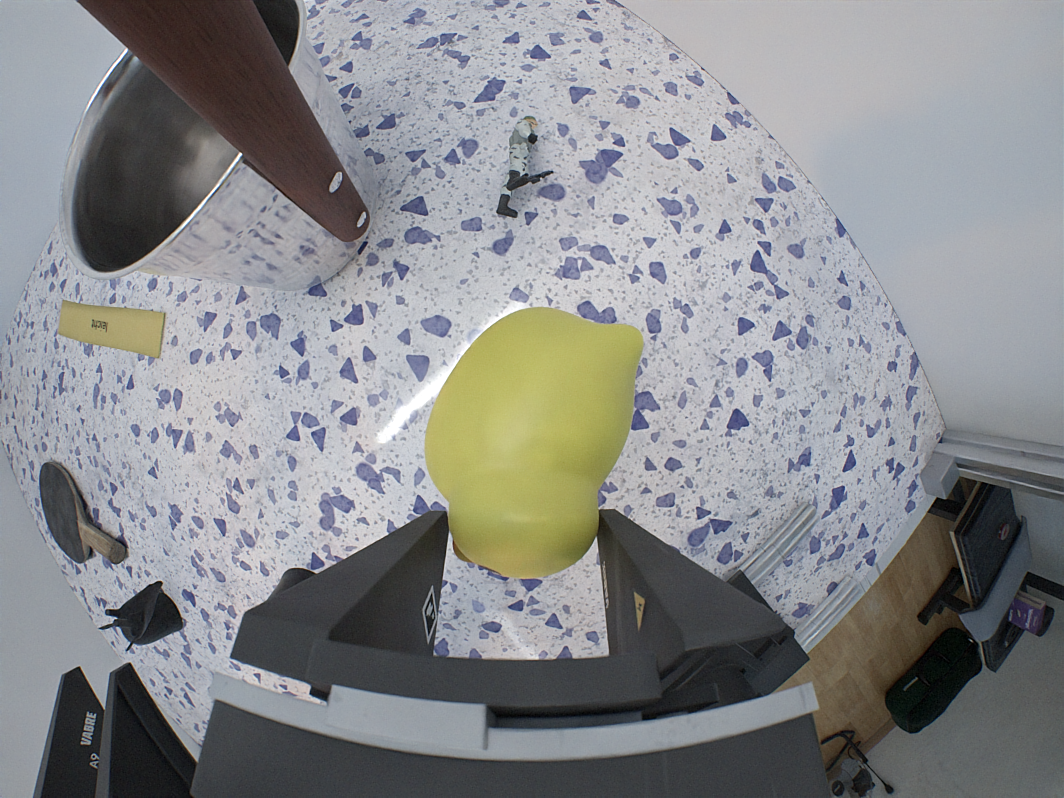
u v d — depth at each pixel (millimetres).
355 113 323
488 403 128
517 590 337
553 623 338
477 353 140
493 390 129
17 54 134
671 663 57
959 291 230
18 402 331
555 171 326
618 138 325
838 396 332
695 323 330
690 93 323
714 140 324
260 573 337
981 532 622
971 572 642
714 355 331
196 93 70
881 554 338
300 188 161
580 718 54
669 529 336
